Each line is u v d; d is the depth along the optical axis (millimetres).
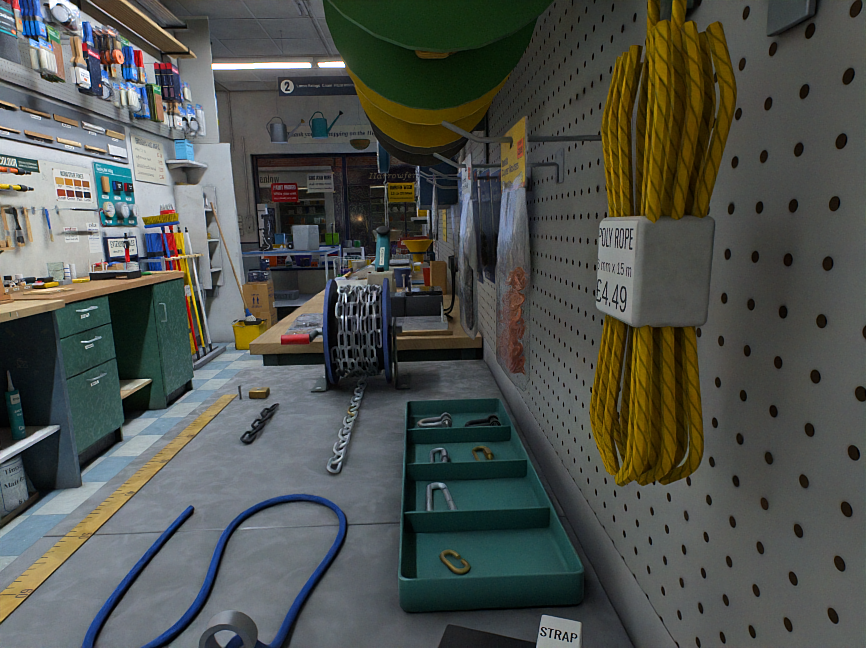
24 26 3045
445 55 585
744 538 296
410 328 1505
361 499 695
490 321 1295
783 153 256
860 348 215
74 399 2679
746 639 297
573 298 606
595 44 510
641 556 437
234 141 8428
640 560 440
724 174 305
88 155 3831
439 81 598
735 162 295
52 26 3296
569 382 632
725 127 221
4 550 2080
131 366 3621
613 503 498
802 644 253
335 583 532
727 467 311
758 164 275
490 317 1293
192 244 5271
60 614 498
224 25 5630
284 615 490
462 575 532
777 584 270
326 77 5919
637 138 270
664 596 397
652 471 258
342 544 597
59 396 2490
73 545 605
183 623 475
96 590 530
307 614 490
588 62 532
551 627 398
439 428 849
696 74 216
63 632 476
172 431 945
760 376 278
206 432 937
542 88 720
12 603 512
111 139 4108
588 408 563
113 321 3562
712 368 324
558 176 646
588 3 527
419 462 787
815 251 238
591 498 562
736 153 294
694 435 246
